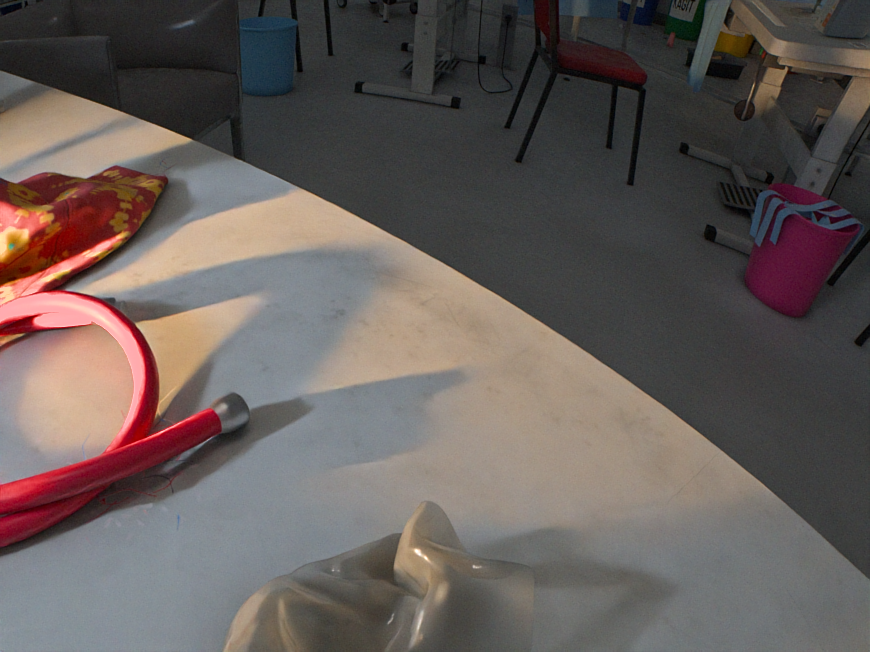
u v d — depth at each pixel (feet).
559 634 1.133
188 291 1.700
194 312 1.645
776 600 1.160
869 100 5.342
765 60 5.564
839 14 5.148
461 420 1.423
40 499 1.197
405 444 1.382
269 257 1.790
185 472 1.342
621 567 1.209
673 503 1.298
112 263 1.795
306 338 1.579
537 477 1.333
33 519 1.219
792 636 1.113
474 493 1.309
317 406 1.445
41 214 1.670
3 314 1.526
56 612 1.163
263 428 1.409
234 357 1.541
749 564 1.210
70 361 1.548
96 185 1.846
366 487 1.317
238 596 1.181
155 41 5.968
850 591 1.167
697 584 1.185
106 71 4.681
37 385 1.503
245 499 1.302
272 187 2.048
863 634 1.106
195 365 1.527
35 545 1.245
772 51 5.229
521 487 1.318
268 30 8.560
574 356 1.557
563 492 1.312
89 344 1.583
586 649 1.115
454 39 10.990
